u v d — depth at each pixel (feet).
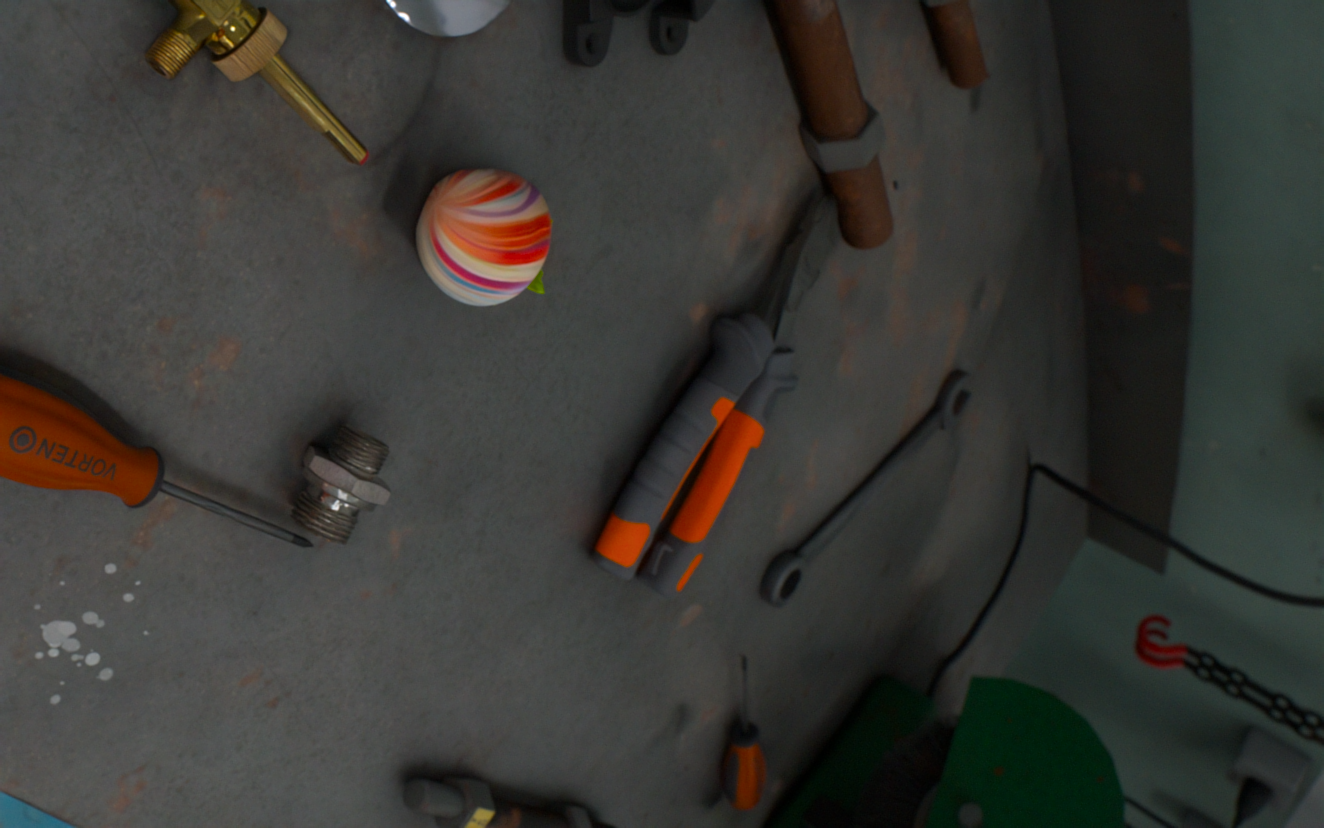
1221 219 1.727
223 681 1.231
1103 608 3.282
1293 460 1.969
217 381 1.076
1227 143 1.585
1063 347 2.186
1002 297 1.898
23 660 1.092
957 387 1.855
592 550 1.472
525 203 1.014
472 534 1.336
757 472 1.619
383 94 1.042
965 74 1.448
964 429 2.005
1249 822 3.314
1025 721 1.716
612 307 1.309
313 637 1.272
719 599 1.705
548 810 1.629
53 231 0.940
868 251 1.566
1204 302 1.929
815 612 1.922
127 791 1.228
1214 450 2.222
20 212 0.919
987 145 1.667
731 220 1.364
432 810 1.427
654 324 1.360
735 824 2.130
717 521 1.483
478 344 1.222
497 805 1.516
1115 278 2.013
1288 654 2.448
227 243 1.024
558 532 1.419
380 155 1.066
